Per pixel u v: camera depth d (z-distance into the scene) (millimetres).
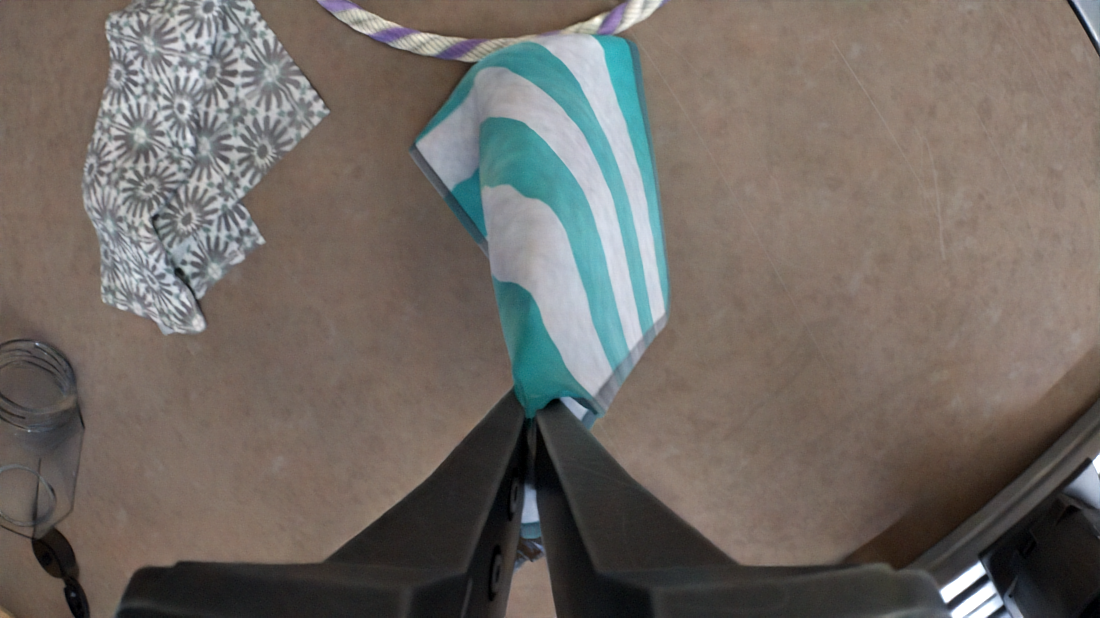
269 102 256
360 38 247
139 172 257
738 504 283
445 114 244
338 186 264
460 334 276
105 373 308
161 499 326
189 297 274
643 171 235
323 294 278
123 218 251
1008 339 248
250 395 297
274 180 267
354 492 304
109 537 345
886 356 258
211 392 300
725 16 230
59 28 257
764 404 269
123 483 328
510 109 181
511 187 157
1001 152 228
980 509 271
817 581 50
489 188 166
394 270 271
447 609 62
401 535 76
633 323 185
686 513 287
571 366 130
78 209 283
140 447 317
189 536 330
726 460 278
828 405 266
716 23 231
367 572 61
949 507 273
